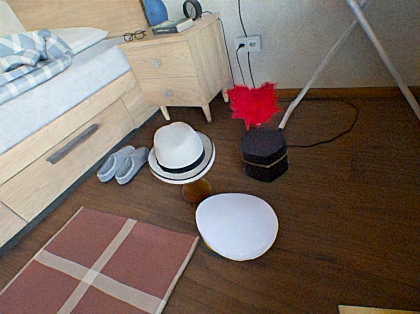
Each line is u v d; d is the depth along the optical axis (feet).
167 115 5.353
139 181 4.056
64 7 5.669
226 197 2.860
